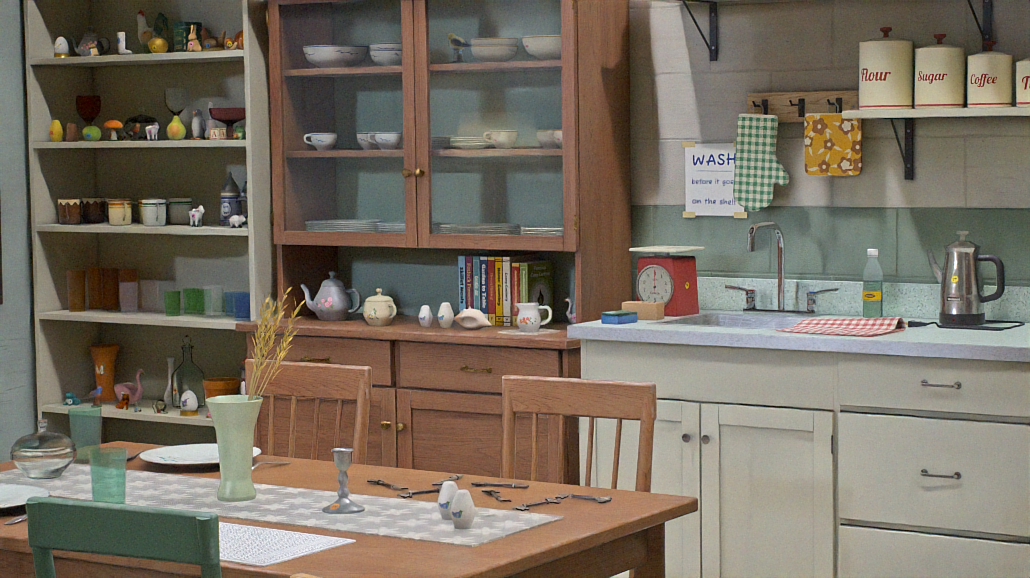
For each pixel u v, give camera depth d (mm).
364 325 6563
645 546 3850
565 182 6155
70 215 7407
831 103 5929
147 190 7526
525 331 6240
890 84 5736
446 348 6284
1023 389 5150
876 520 5397
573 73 6110
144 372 7604
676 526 5741
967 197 5811
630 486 5814
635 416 4219
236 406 3864
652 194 6373
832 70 6009
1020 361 5149
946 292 5668
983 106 5597
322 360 6519
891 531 5377
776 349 5541
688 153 6285
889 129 5925
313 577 2475
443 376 6298
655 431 5755
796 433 5514
